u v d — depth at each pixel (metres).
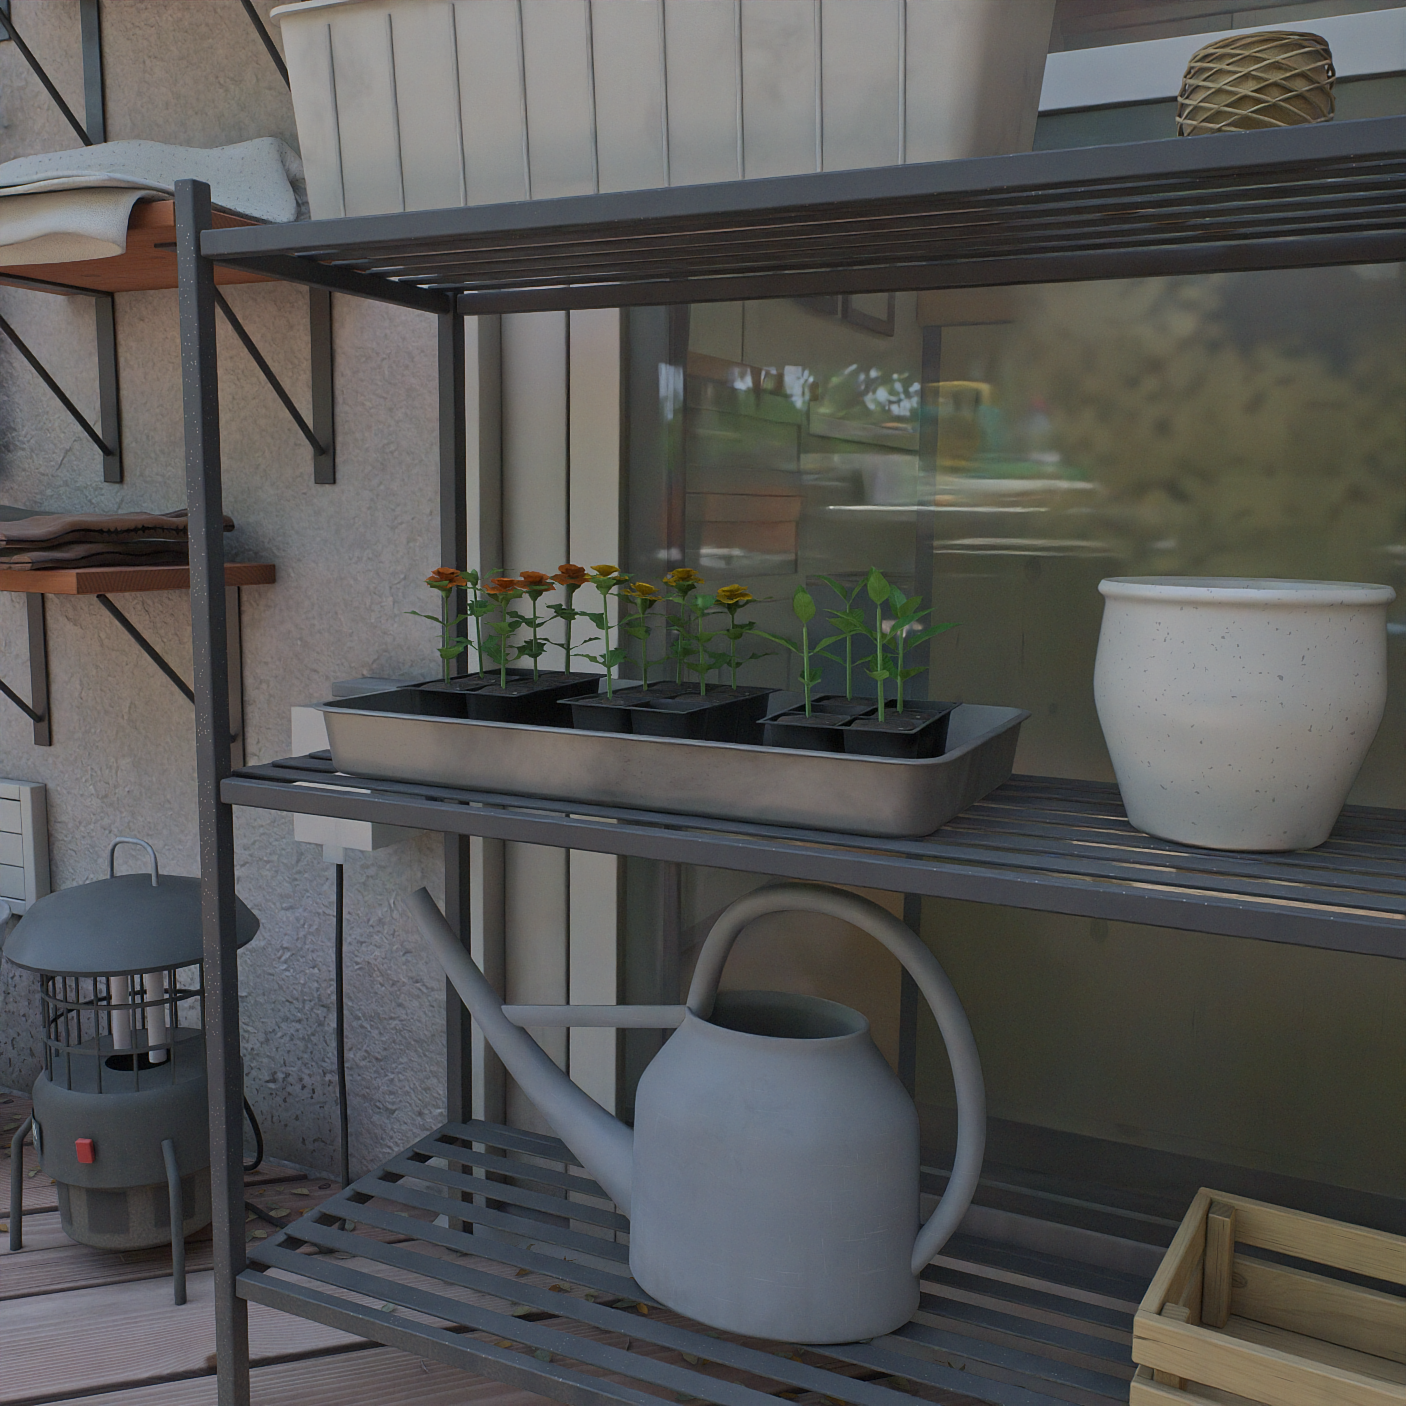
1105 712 0.832
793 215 0.863
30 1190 1.428
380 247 0.995
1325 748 0.769
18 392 1.524
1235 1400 0.883
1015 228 0.891
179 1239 1.219
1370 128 0.637
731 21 0.829
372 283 1.101
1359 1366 0.921
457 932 1.271
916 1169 0.972
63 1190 1.257
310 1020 1.452
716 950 0.998
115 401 1.460
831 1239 0.941
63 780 1.566
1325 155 0.646
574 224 0.816
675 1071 0.988
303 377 1.358
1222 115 0.717
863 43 0.799
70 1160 1.225
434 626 1.326
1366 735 0.783
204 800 0.990
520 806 0.904
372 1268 1.286
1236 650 0.761
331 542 1.367
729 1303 0.959
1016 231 0.901
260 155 1.270
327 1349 1.169
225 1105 1.018
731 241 0.945
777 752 0.826
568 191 0.897
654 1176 0.991
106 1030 1.584
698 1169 0.961
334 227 0.887
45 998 1.235
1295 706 0.758
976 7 0.775
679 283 1.105
